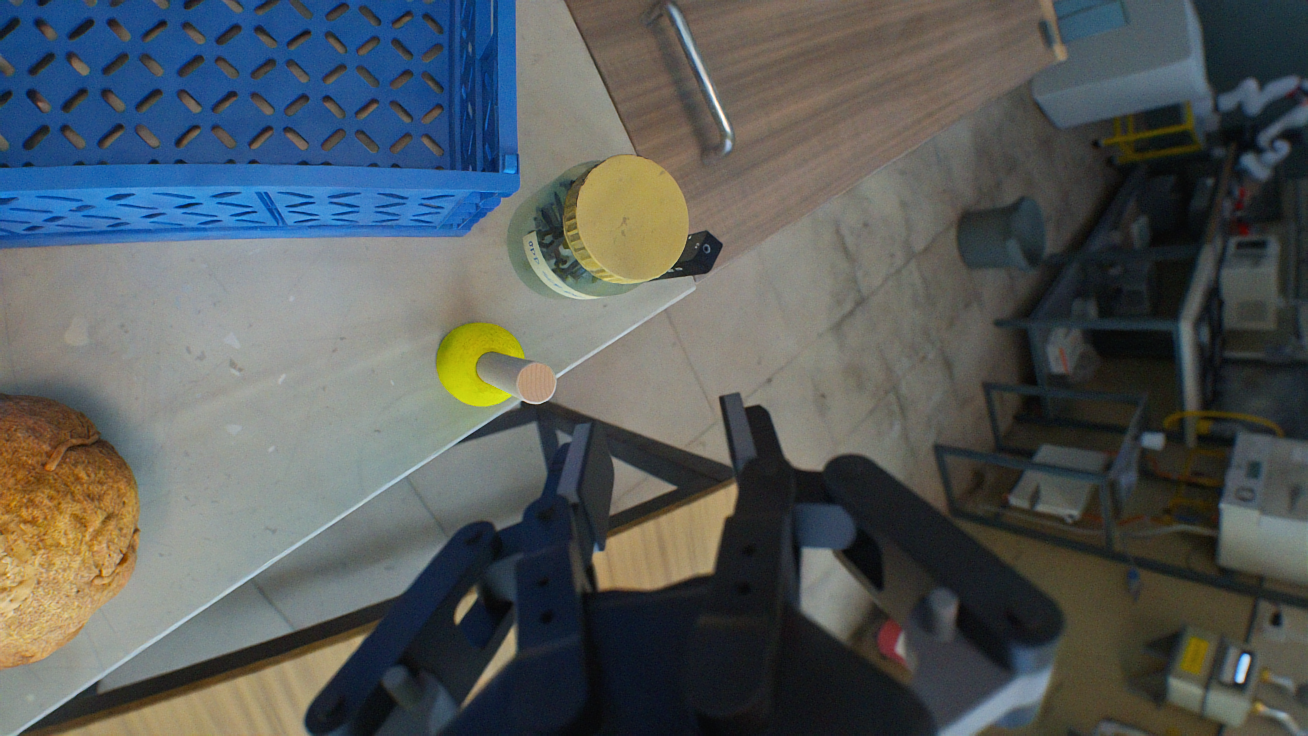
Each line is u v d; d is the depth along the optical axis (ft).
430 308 1.062
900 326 6.924
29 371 0.693
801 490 0.397
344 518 3.637
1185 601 4.857
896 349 6.890
